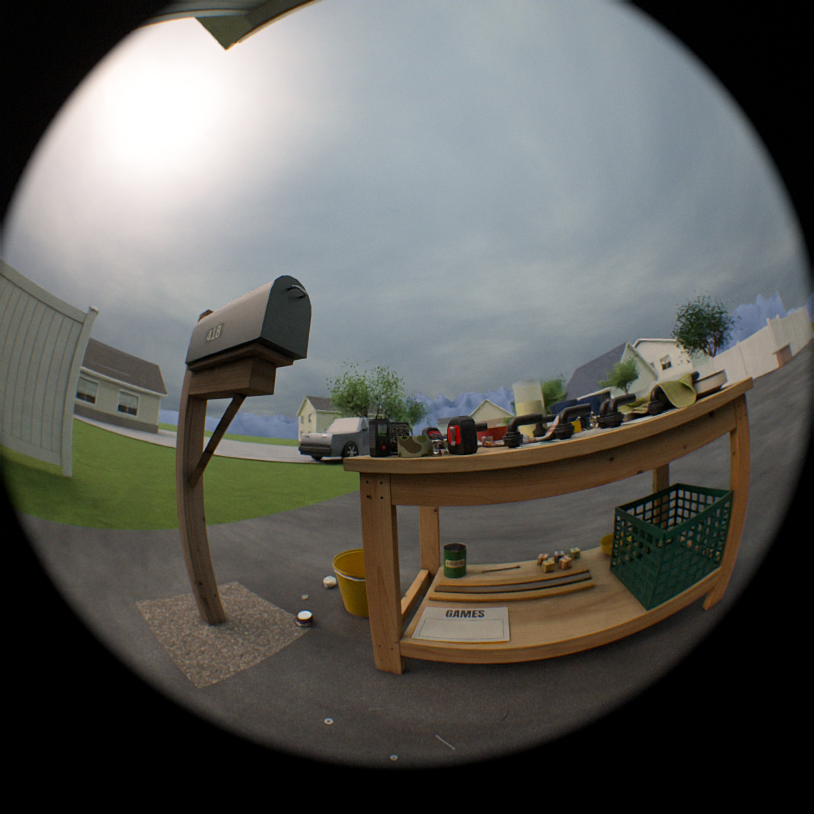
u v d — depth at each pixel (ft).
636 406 1.854
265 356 1.861
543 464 1.467
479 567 2.546
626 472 1.174
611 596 0.977
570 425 1.575
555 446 1.396
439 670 0.997
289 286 2.024
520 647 0.843
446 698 0.568
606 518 3.672
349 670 0.987
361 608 2.102
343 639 1.529
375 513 1.759
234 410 1.899
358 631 1.724
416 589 2.219
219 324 2.015
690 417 0.961
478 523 5.792
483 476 1.597
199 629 0.862
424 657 1.043
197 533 1.667
